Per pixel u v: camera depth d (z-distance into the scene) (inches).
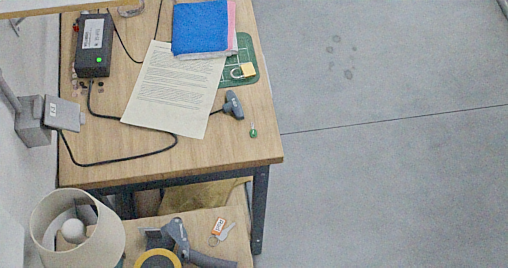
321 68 102.85
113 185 53.80
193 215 50.84
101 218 39.97
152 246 49.28
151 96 57.34
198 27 60.79
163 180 58.00
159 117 56.03
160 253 46.95
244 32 61.52
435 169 92.47
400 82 101.31
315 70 102.62
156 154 53.99
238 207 51.24
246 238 49.75
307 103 98.98
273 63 103.40
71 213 57.26
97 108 56.62
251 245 82.16
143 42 60.93
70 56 59.94
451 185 91.00
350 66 103.10
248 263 48.61
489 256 85.01
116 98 57.24
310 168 92.52
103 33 58.88
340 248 85.63
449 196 90.02
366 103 99.01
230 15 61.81
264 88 57.91
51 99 44.67
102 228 40.03
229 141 54.73
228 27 60.92
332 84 101.05
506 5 108.13
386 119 97.34
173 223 48.13
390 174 91.99
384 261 84.61
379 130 96.22
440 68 102.92
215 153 54.06
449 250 85.49
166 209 79.42
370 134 95.81
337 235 86.68
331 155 93.75
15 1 37.74
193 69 58.94
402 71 102.56
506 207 89.07
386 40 106.22
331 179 91.51
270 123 55.78
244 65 58.55
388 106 98.70
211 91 57.56
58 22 62.83
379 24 108.21
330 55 104.37
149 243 49.42
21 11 37.45
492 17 109.21
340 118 97.42
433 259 84.77
